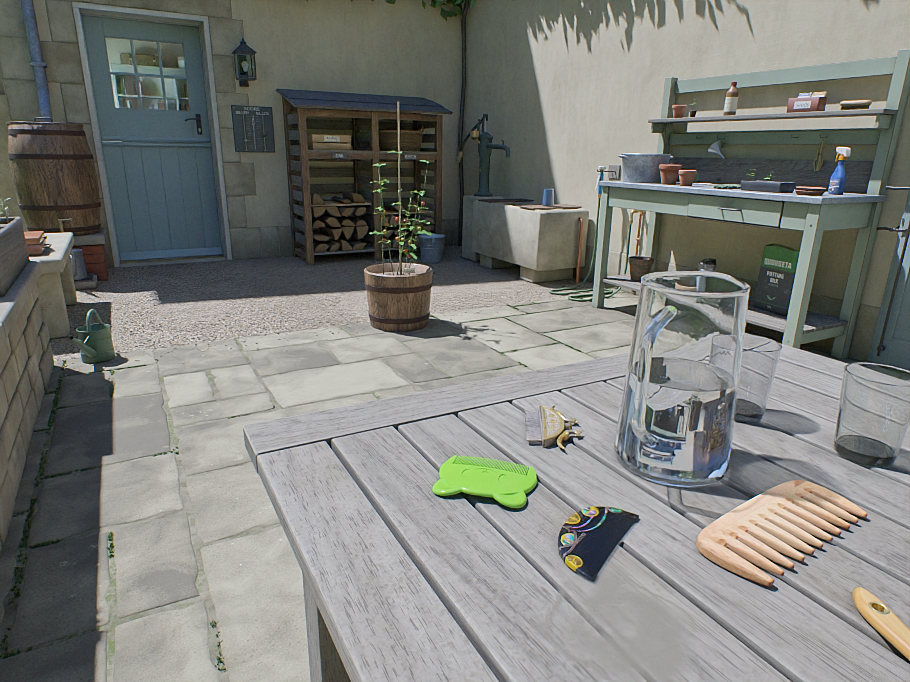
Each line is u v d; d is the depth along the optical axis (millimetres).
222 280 4872
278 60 5464
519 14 5385
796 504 528
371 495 545
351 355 3154
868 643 386
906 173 2914
